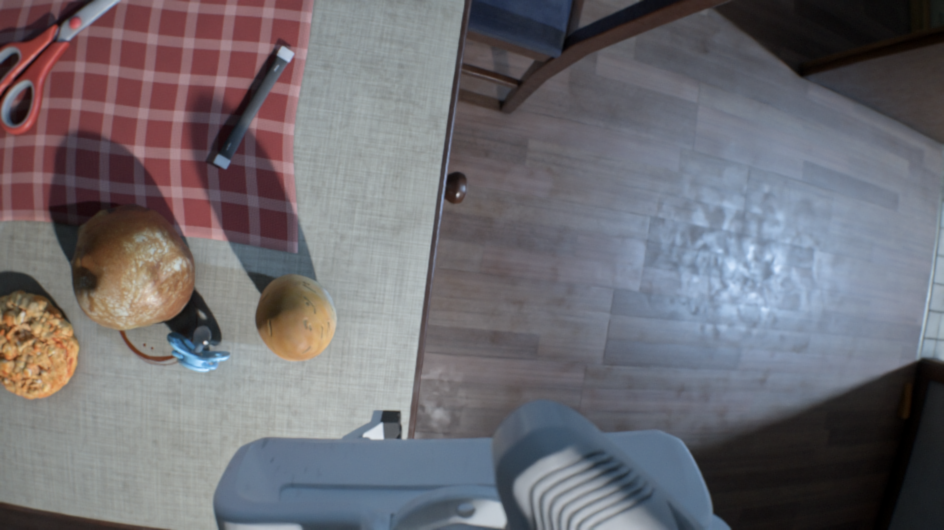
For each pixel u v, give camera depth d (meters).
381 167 0.456
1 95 0.362
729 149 1.385
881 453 1.707
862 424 1.653
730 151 1.386
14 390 0.381
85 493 0.421
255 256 0.439
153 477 0.435
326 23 0.431
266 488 0.198
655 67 1.307
